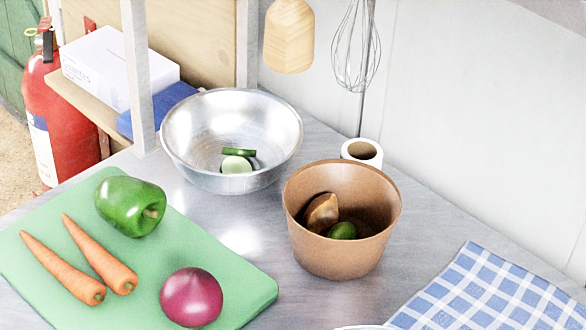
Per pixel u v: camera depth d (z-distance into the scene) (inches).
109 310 35.94
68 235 39.58
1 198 92.53
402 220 41.99
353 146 43.94
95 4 62.93
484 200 44.83
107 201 38.58
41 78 62.30
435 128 45.20
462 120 43.35
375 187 40.24
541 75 37.97
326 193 40.55
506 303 37.41
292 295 37.74
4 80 104.17
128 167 44.58
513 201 43.16
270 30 41.73
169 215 41.03
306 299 37.57
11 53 97.67
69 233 39.69
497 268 39.15
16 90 102.19
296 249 38.54
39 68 62.40
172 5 54.57
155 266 38.23
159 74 54.27
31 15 85.79
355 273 38.20
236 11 49.82
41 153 67.14
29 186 94.41
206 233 40.12
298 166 45.16
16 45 95.14
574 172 39.06
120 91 53.20
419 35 42.85
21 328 35.36
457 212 42.59
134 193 38.28
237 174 39.75
